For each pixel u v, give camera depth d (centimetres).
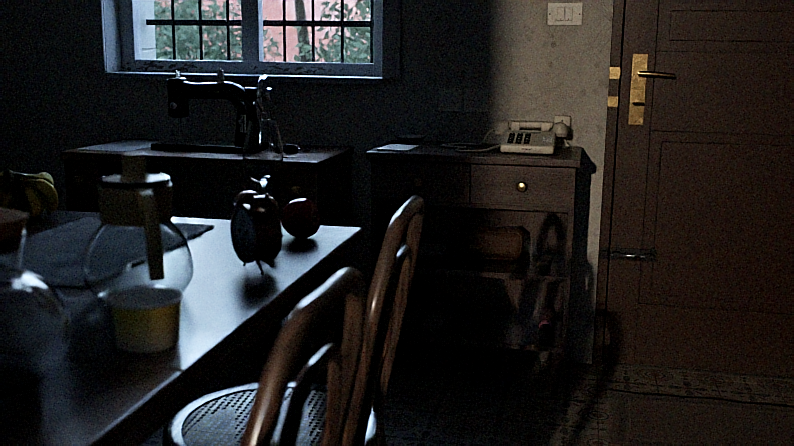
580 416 272.8
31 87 345.2
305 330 86.4
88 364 104.4
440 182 278.5
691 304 307.8
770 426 265.9
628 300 311.1
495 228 297.0
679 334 309.6
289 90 322.6
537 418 270.9
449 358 321.8
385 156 279.5
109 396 95.1
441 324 299.5
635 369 313.1
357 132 320.1
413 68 311.1
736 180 295.8
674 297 308.6
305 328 86.4
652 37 292.2
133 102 337.0
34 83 344.6
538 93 303.4
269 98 297.3
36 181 185.3
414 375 304.9
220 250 162.3
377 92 315.6
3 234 91.2
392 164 280.7
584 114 301.5
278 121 325.8
